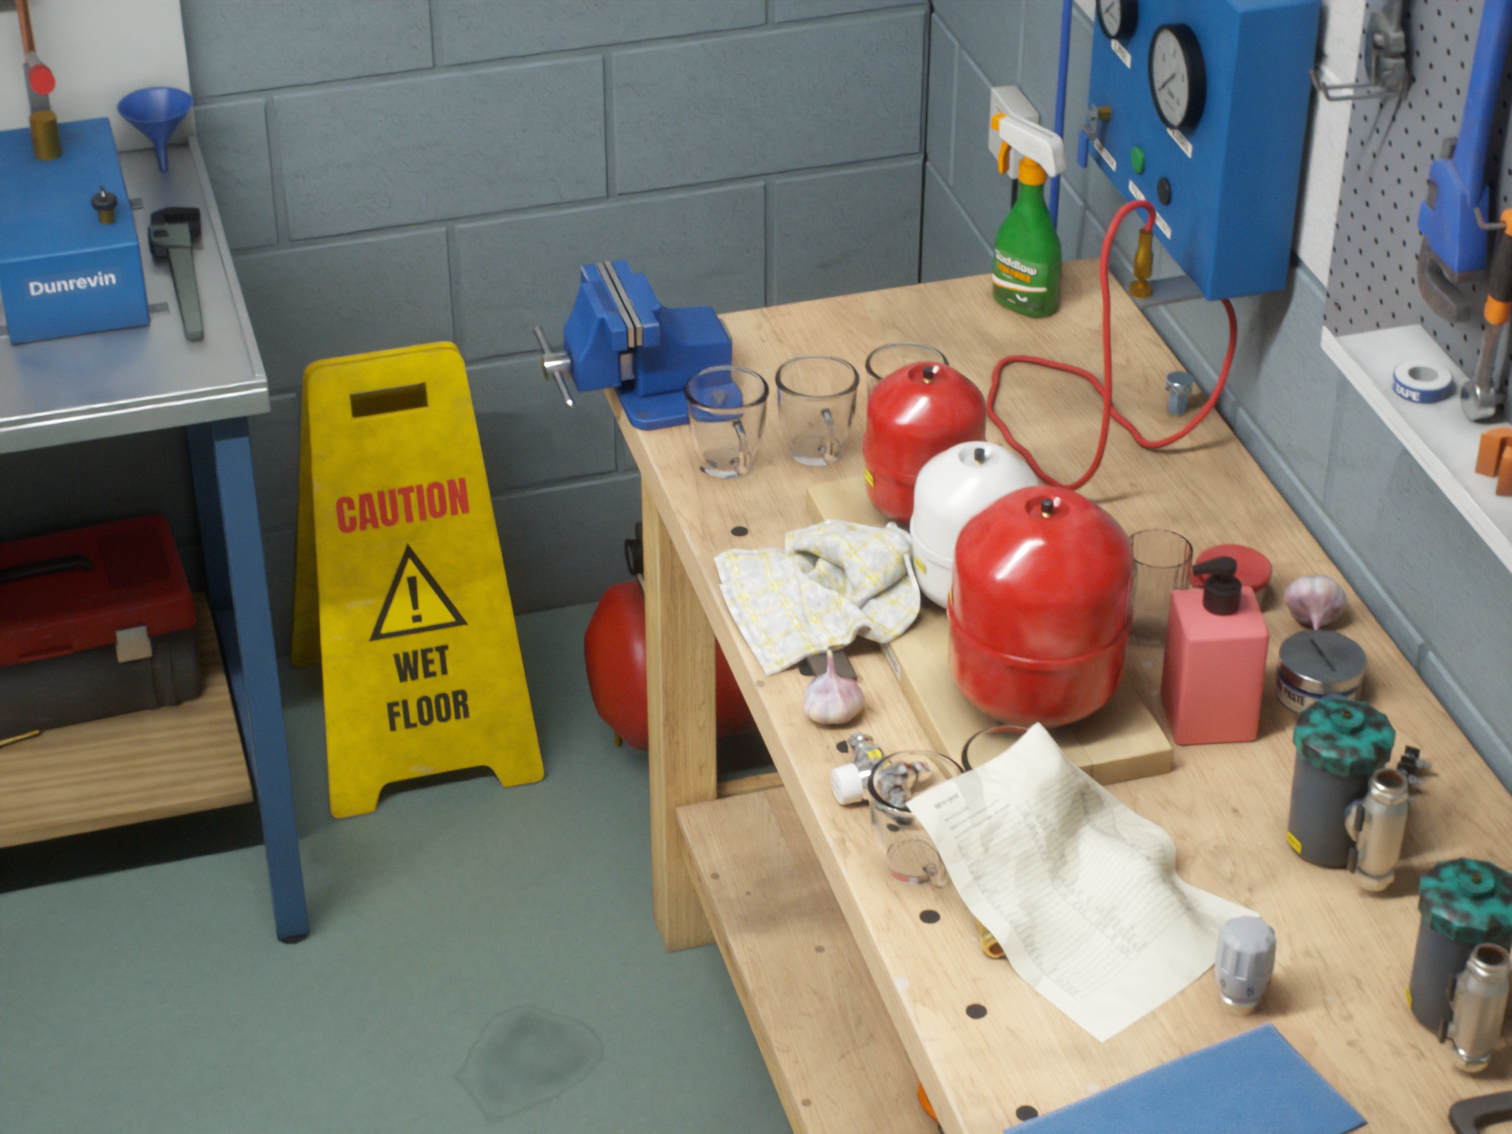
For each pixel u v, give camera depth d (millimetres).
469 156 3884
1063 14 3320
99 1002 3700
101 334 3357
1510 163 2457
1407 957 2498
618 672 3852
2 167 3450
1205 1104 2358
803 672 2816
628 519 4301
